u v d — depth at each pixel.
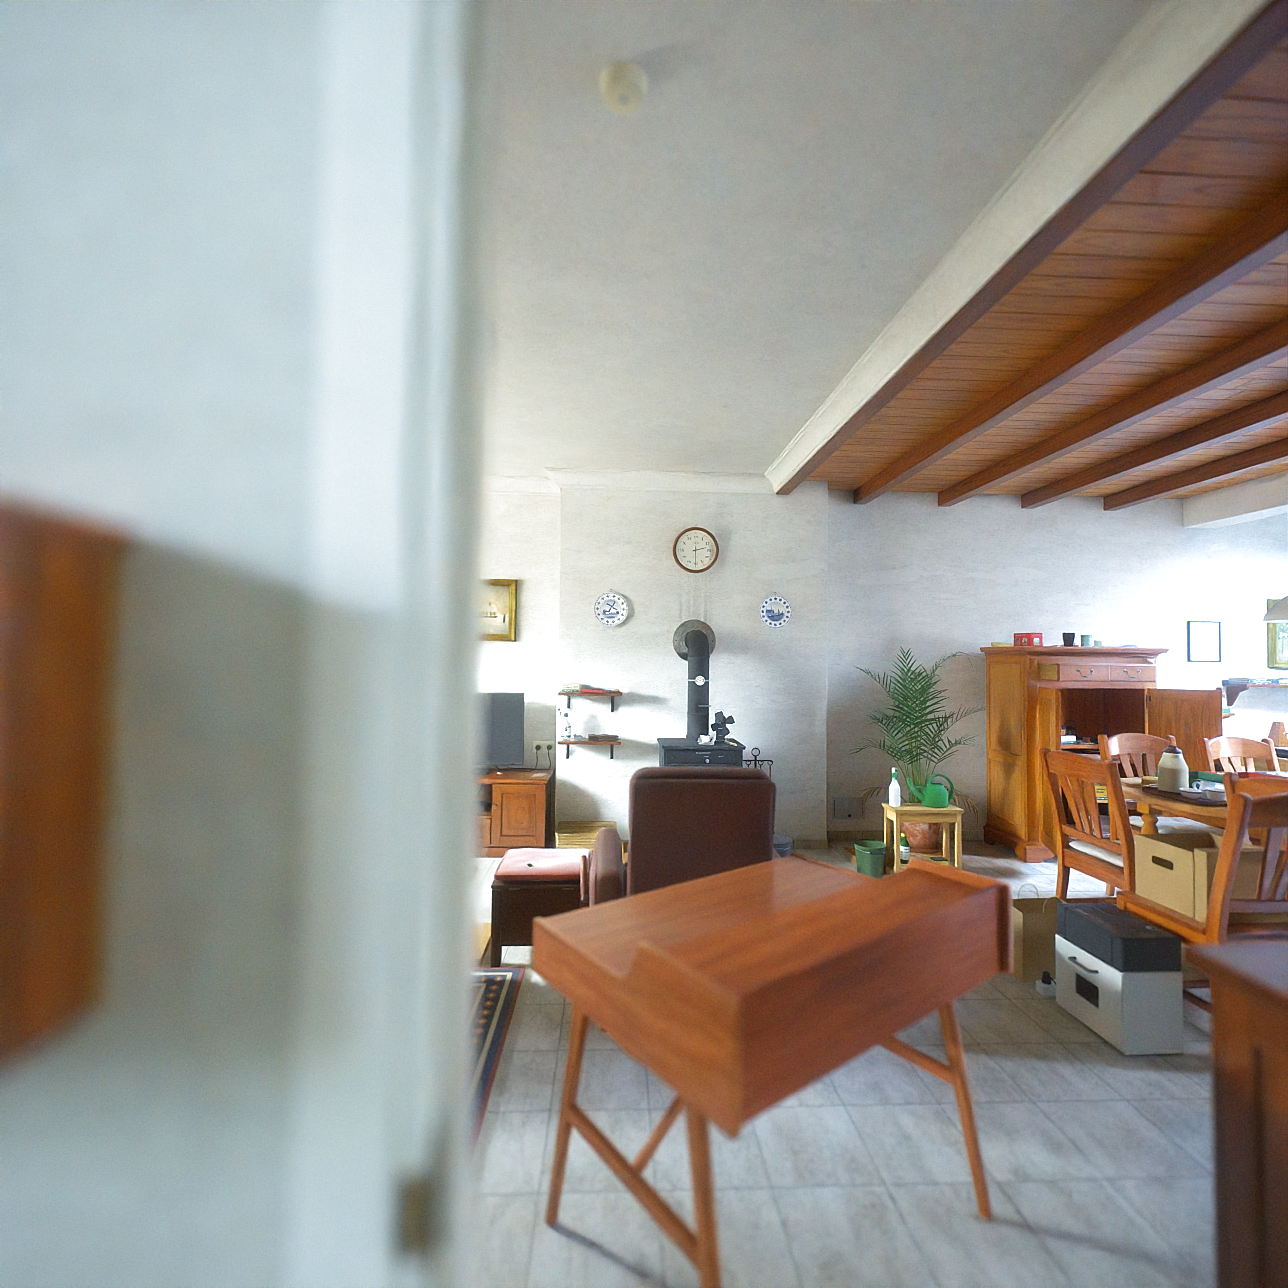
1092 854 3.127
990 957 1.599
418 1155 0.424
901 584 5.105
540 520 4.986
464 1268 0.543
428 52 0.449
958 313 2.292
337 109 0.441
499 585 4.926
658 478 4.751
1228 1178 1.075
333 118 0.440
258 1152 0.423
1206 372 2.817
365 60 0.443
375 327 0.437
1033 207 1.837
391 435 0.435
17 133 0.437
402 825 0.428
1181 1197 1.689
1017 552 5.159
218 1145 0.422
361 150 0.441
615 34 1.409
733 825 2.257
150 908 0.425
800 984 1.175
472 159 0.478
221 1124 0.422
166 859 0.426
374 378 0.436
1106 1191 1.705
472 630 0.485
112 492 0.432
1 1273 0.413
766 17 1.367
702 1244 1.153
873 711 5.060
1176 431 3.722
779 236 2.074
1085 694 5.066
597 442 4.090
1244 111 1.568
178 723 0.430
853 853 4.610
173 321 0.438
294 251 0.444
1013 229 1.929
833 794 5.023
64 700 0.385
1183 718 4.447
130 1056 0.421
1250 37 1.268
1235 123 1.603
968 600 5.127
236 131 0.444
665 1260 1.492
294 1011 0.427
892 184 1.841
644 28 1.395
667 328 2.663
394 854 0.426
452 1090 0.455
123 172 0.440
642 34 1.408
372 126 0.442
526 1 1.341
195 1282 0.418
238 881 0.428
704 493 4.811
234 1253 0.420
